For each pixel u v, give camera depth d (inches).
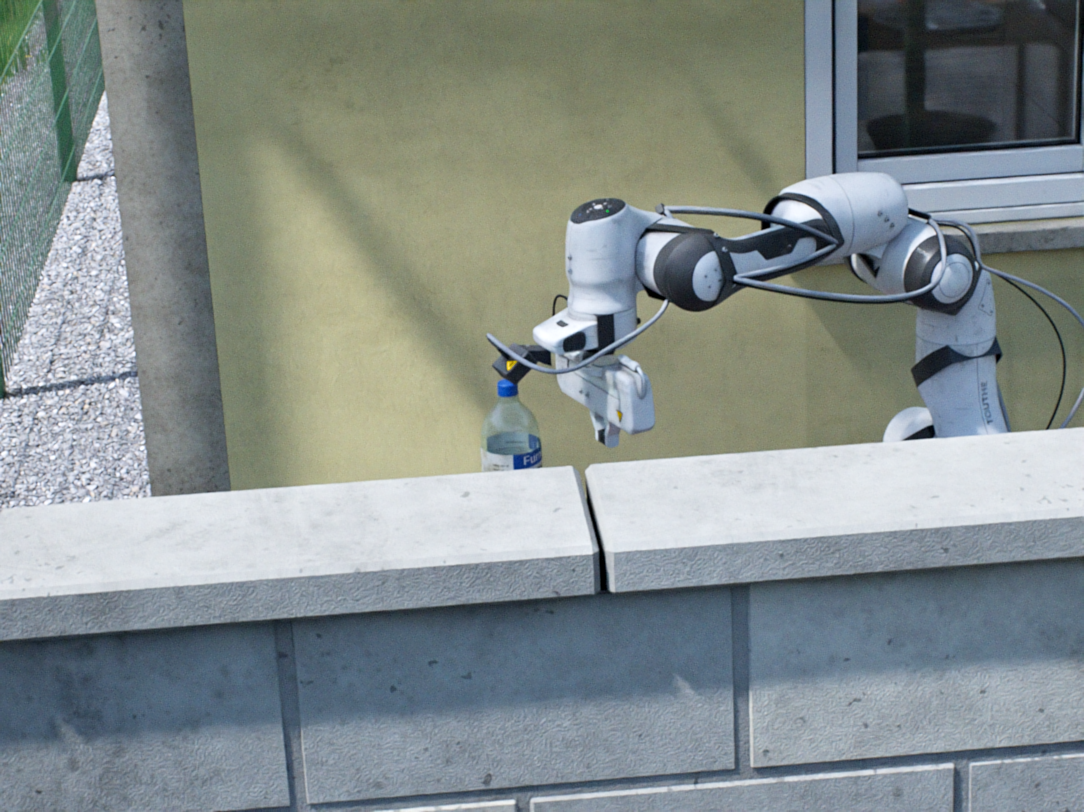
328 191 177.14
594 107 176.53
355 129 175.69
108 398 263.81
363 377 182.38
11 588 83.01
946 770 89.08
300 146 175.80
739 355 184.17
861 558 84.86
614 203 122.85
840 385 185.69
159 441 182.87
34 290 291.35
